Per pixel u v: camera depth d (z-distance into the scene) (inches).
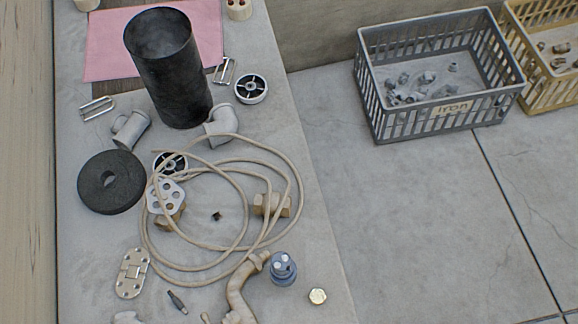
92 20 40.75
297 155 33.67
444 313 51.48
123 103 36.72
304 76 66.89
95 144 35.21
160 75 29.65
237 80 35.96
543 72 56.22
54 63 39.08
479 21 62.21
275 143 34.23
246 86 35.58
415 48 64.76
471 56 66.27
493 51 65.28
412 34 65.78
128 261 30.66
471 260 53.84
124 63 38.38
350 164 60.26
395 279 53.45
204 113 34.59
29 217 29.36
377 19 61.81
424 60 66.54
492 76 61.75
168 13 30.61
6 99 29.88
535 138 60.17
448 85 63.06
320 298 28.58
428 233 55.57
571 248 53.70
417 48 67.77
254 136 34.61
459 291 52.41
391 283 53.29
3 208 26.63
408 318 51.50
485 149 59.95
